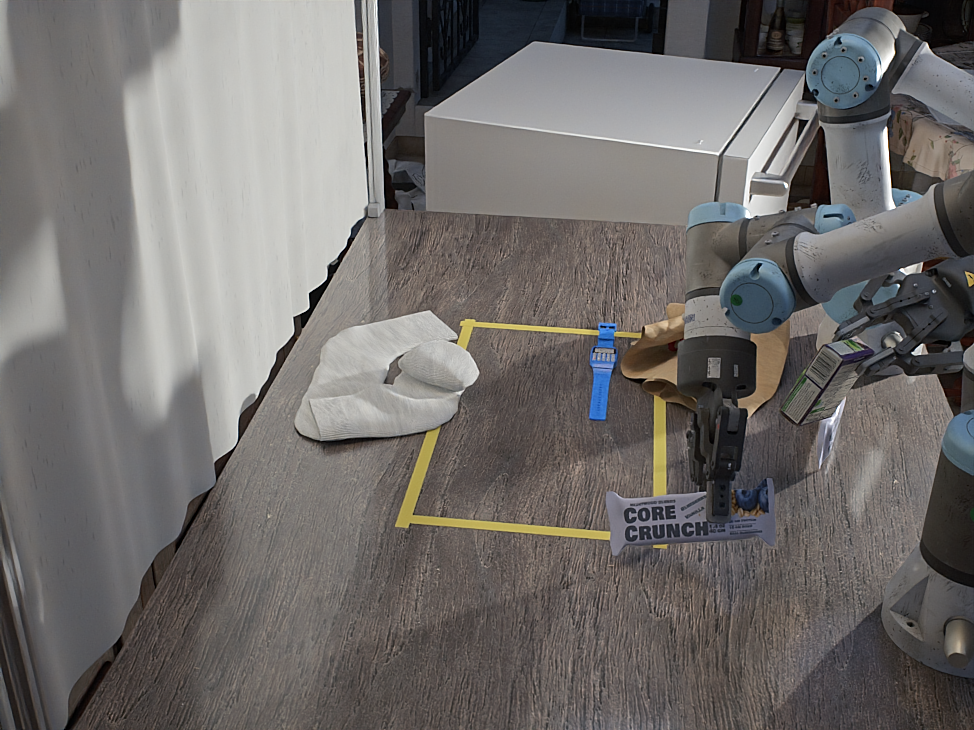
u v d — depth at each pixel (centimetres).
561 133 213.4
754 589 112.7
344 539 118.8
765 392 144.4
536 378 147.3
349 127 182.2
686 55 366.5
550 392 144.4
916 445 134.7
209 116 122.7
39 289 87.1
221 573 114.1
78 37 91.3
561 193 218.6
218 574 113.9
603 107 226.4
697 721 98.0
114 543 104.3
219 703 99.3
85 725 97.1
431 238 185.3
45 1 87.2
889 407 142.0
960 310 120.7
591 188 215.9
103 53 94.5
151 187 108.1
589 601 111.0
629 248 182.5
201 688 100.8
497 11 585.5
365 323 159.9
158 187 108.9
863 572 115.0
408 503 124.2
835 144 129.8
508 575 114.2
